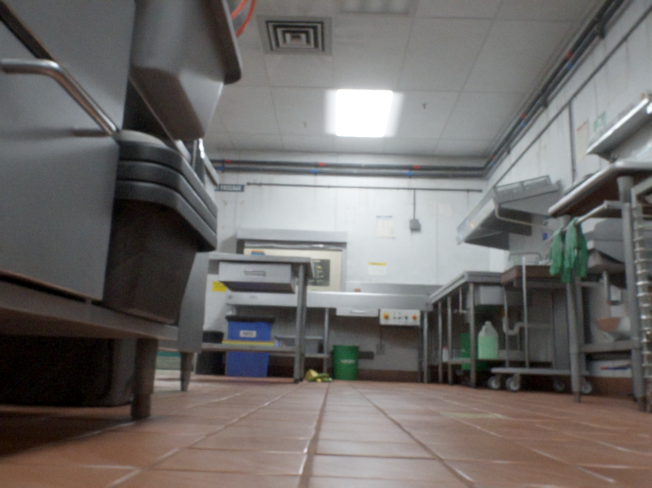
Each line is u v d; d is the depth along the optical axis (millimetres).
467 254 7217
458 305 6754
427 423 1295
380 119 6502
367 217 7341
